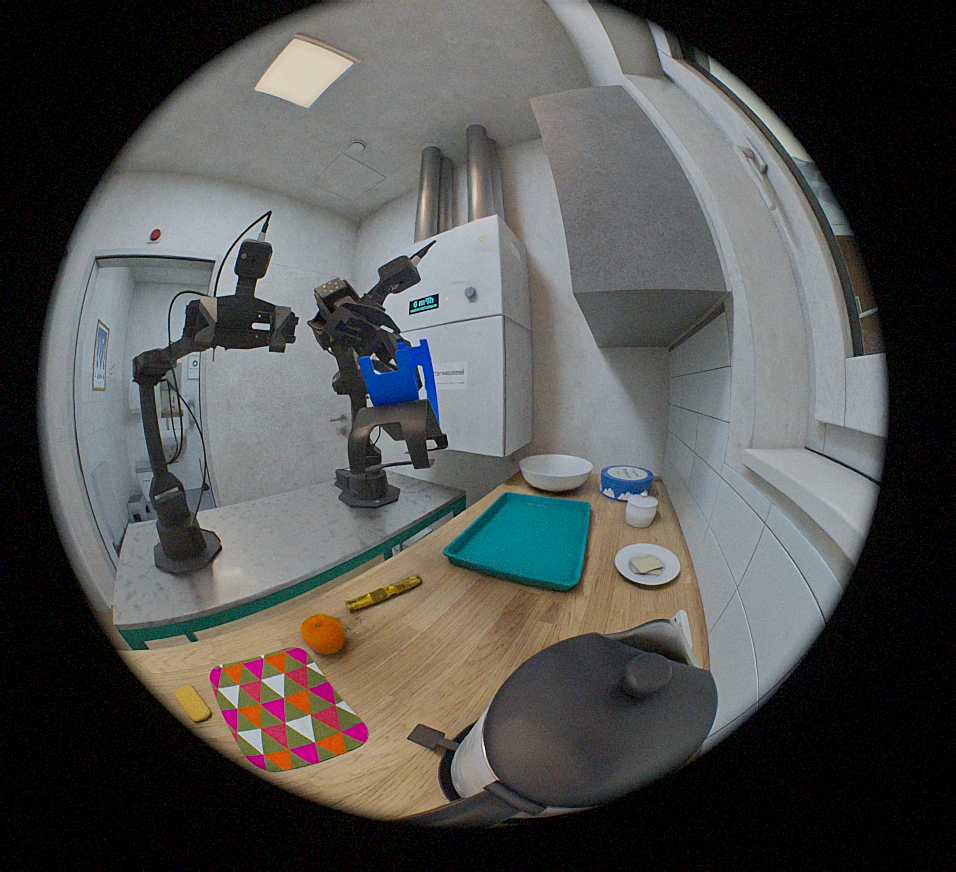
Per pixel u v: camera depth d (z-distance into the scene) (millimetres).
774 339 175
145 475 1324
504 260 842
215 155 506
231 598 240
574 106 304
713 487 322
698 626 172
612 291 364
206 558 298
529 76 477
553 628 275
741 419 249
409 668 210
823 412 88
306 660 181
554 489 772
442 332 963
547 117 351
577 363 999
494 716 52
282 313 218
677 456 623
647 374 842
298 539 495
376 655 225
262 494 1241
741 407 250
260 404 1256
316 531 547
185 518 313
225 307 206
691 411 517
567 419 1035
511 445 911
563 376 1035
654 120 211
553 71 412
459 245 900
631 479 687
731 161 125
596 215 353
